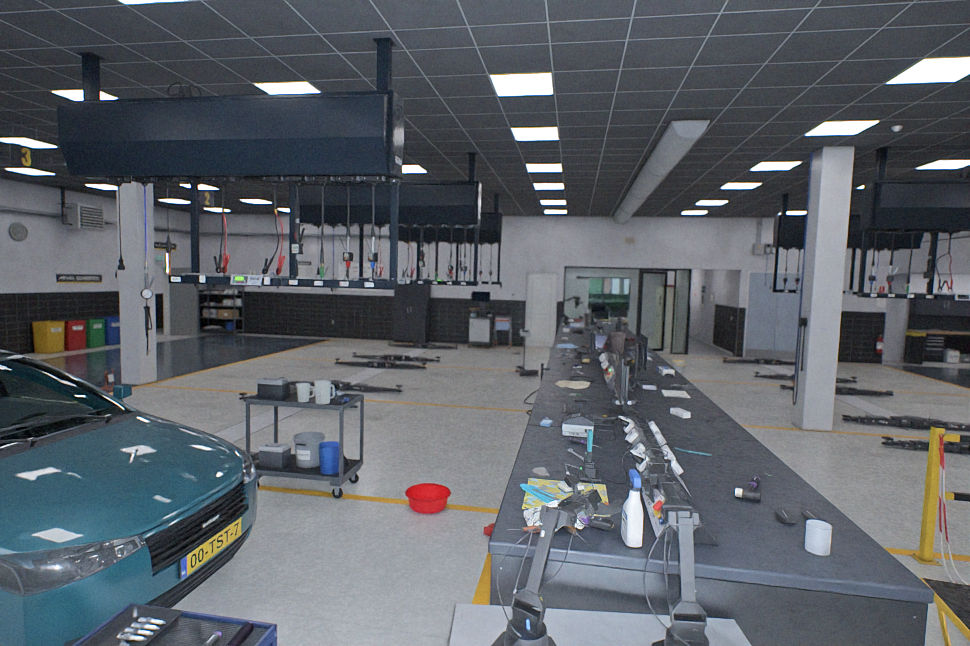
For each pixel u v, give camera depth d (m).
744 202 12.449
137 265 9.285
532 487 2.534
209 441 3.737
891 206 7.193
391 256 4.642
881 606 1.834
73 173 4.874
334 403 4.880
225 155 4.551
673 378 5.723
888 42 4.233
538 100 5.802
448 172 9.866
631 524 2.023
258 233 17.386
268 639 1.657
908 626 1.825
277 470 4.970
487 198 12.893
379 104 4.243
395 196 4.598
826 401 7.584
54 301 13.174
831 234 7.421
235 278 4.613
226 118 4.470
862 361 14.859
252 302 17.840
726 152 7.840
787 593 1.883
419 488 4.881
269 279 4.559
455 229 12.108
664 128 6.717
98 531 2.566
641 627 1.829
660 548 2.032
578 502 1.952
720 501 2.490
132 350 9.422
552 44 4.423
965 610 2.323
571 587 2.012
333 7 3.912
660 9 3.815
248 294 17.843
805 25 3.993
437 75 5.166
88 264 14.061
